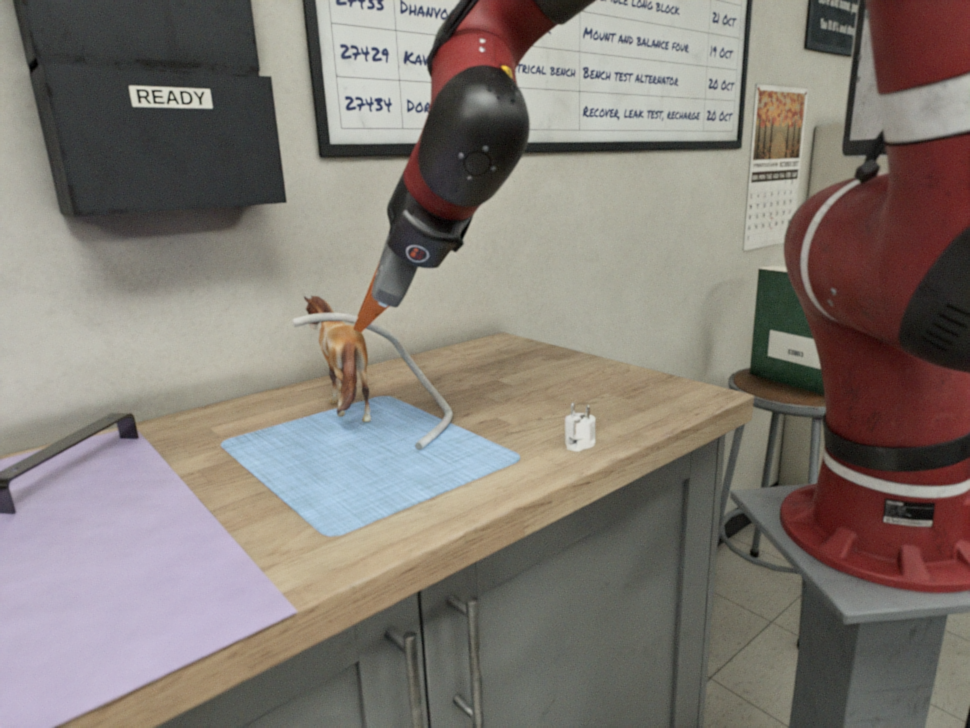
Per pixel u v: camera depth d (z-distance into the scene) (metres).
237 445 0.823
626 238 1.540
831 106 2.063
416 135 1.117
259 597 0.527
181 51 0.802
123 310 0.883
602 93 1.387
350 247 1.082
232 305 0.976
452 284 1.235
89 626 0.501
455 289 1.242
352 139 1.043
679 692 1.063
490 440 0.814
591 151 1.405
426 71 1.105
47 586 0.552
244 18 0.841
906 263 0.434
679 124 1.578
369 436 0.836
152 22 0.777
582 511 0.793
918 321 0.442
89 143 0.732
